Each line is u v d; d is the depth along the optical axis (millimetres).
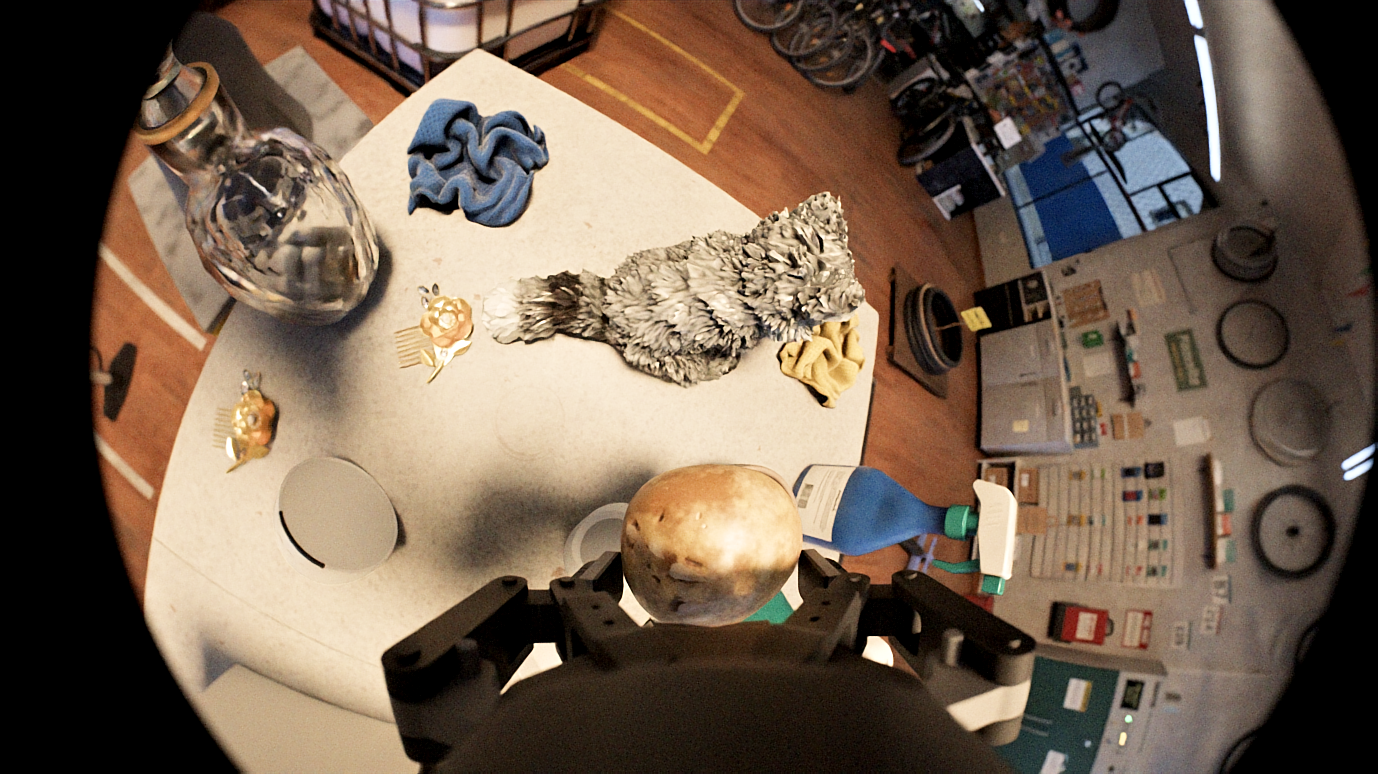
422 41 612
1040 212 3412
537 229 317
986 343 3056
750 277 263
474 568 225
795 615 68
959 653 52
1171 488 1373
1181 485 1306
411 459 217
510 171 283
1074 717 969
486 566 232
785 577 120
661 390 362
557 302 269
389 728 123
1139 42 1520
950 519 254
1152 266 1967
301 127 211
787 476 430
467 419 253
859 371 506
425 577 199
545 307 264
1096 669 1057
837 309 241
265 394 143
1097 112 2762
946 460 2408
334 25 548
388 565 183
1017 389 2591
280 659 89
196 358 343
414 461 219
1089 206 2788
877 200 2582
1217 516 943
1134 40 1542
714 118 1741
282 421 151
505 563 242
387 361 219
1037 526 2089
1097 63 2034
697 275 277
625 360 347
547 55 1108
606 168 373
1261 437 836
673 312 276
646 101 1504
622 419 333
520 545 254
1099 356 2297
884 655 175
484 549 235
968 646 52
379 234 223
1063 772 767
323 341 184
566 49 1173
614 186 375
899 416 2109
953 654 52
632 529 118
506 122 277
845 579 97
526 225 311
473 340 267
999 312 3104
